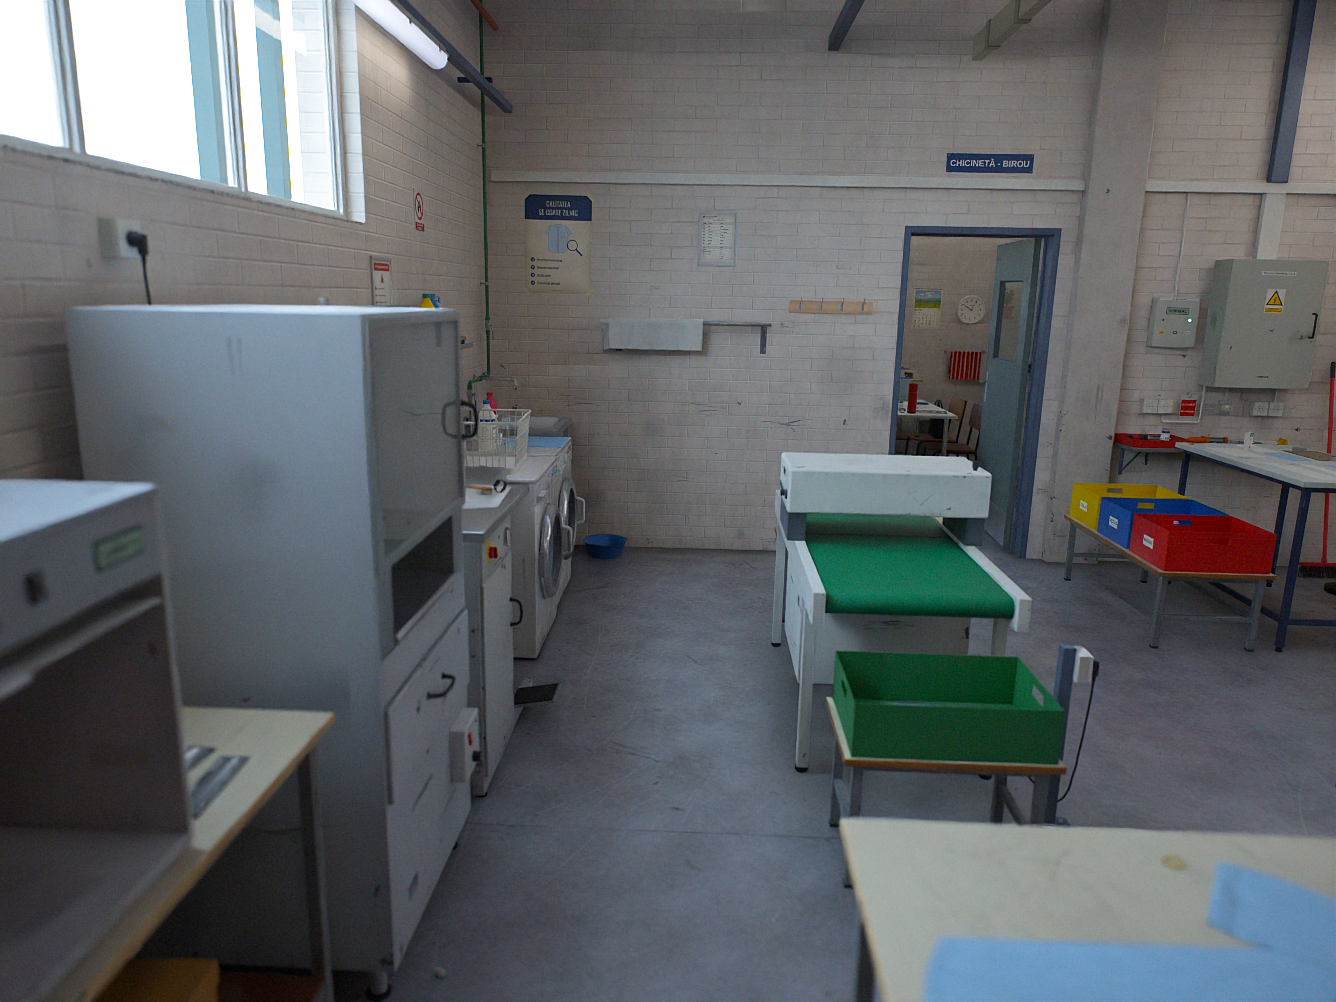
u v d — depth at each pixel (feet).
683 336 18.758
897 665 9.334
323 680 6.460
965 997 3.493
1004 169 18.171
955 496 11.325
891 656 9.316
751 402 19.393
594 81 18.145
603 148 18.411
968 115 17.994
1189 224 18.260
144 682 4.420
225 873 6.835
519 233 18.839
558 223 18.758
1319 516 19.415
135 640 4.374
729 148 18.311
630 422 19.593
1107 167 17.819
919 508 11.377
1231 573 14.409
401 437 8.364
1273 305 17.933
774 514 19.899
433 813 7.874
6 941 3.801
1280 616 14.662
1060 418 18.989
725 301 18.962
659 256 18.822
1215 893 4.140
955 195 18.326
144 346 5.996
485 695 9.725
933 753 8.191
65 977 3.743
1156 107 17.821
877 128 18.115
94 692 4.443
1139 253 18.419
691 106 18.170
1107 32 17.308
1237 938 3.871
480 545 9.359
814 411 19.378
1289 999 3.517
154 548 4.223
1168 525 15.502
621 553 19.462
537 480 13.331
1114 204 17.961
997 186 18.133
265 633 6.401
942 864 4.340
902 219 18.467
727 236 18.661
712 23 17.827
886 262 18.660
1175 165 18.034
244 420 6.076
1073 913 4.009
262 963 6.993
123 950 3.916
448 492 8.458
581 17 17.901
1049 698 8.397
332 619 6.357
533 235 18.830
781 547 14.165
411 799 7.243
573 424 19.654
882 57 17.832
